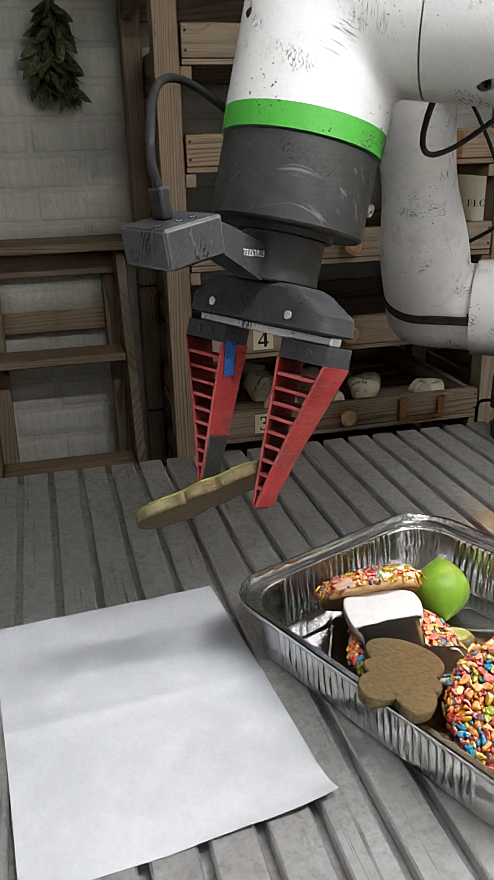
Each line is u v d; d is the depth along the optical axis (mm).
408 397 1633
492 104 459
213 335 537
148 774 555
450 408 1667
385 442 1150
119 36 1715
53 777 554
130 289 1935
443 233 1009
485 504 961
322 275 2044
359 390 1742
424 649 606
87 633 717
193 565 829
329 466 1070
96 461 1790
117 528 912
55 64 1641
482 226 1542
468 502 955
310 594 729
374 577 660
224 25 1305
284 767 557
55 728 599
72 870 483
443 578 704
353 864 483
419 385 1705
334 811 521
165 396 2054
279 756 568
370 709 571
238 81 470
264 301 494
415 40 433
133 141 1772
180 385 1502
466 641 674
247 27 466
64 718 608
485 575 749
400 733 551
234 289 513
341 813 519
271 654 669
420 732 514
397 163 945
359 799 530
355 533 765
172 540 882
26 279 1866
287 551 852
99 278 1907
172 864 486
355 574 667
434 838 499
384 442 1150
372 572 660
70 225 1851
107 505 971
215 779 548
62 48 1628
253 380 1776
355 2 434
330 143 455
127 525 920
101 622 733
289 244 484
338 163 460
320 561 729
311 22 441
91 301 1921
